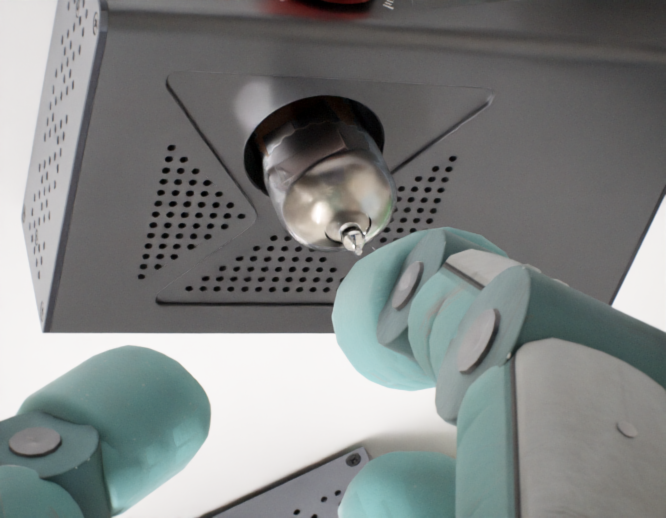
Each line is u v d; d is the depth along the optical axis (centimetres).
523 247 32.9
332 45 28.1
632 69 30.2
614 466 13.4
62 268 30.3
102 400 21.2
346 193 27.8
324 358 40.2
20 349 37.4
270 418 41.3
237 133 29.1
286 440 42.1
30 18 31.1
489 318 15.7
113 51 27.1
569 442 13.5
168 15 27.1
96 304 31.1
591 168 31.8
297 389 40.8
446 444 43.9
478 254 18.1
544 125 30.7
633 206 32.9
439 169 30.8
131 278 30.9
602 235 33.3
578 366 14.5
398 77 29.0
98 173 28.9
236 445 41.7
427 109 29.8
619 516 12.9
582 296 15.6
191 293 31.7
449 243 18.7
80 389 21.3
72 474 20.0
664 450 14.1
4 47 31.4
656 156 32.0
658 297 41.7
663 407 14.7
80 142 28.3
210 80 28.2
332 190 27.8
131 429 21.2
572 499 12.9
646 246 40.2
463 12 29.5
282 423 41.5
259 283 32.0
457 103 29.9
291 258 31.7
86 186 29.0
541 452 13.4
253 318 32.5
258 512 42.5
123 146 28.6
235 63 27.9
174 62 27.6
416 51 28.7
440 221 31.8
